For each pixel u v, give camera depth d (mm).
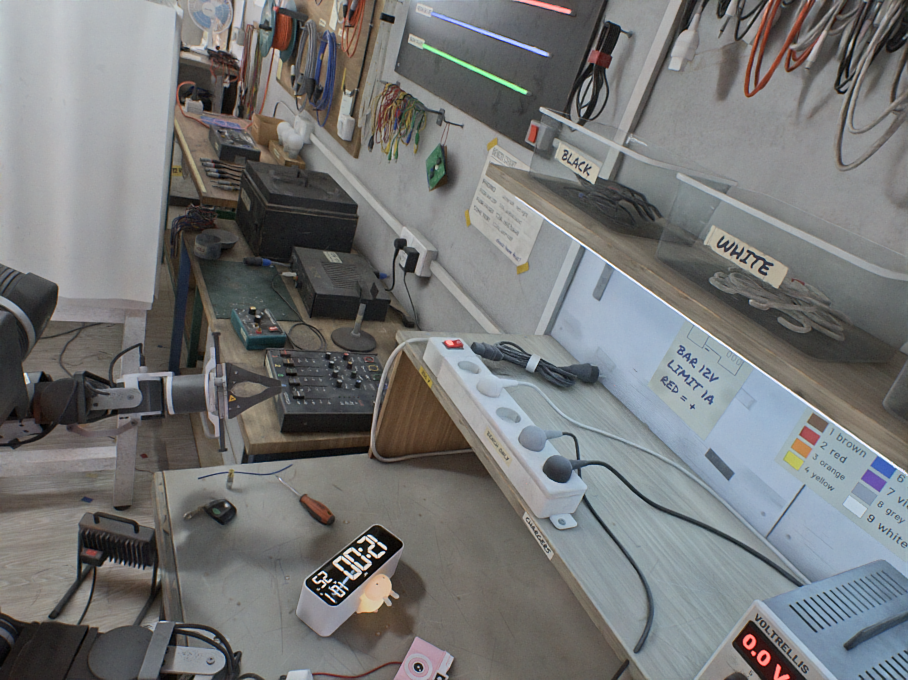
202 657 625
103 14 1244
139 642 615
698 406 1028
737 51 985
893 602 633
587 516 845
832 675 517
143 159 1418
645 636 683
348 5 2225
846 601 611
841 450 836
